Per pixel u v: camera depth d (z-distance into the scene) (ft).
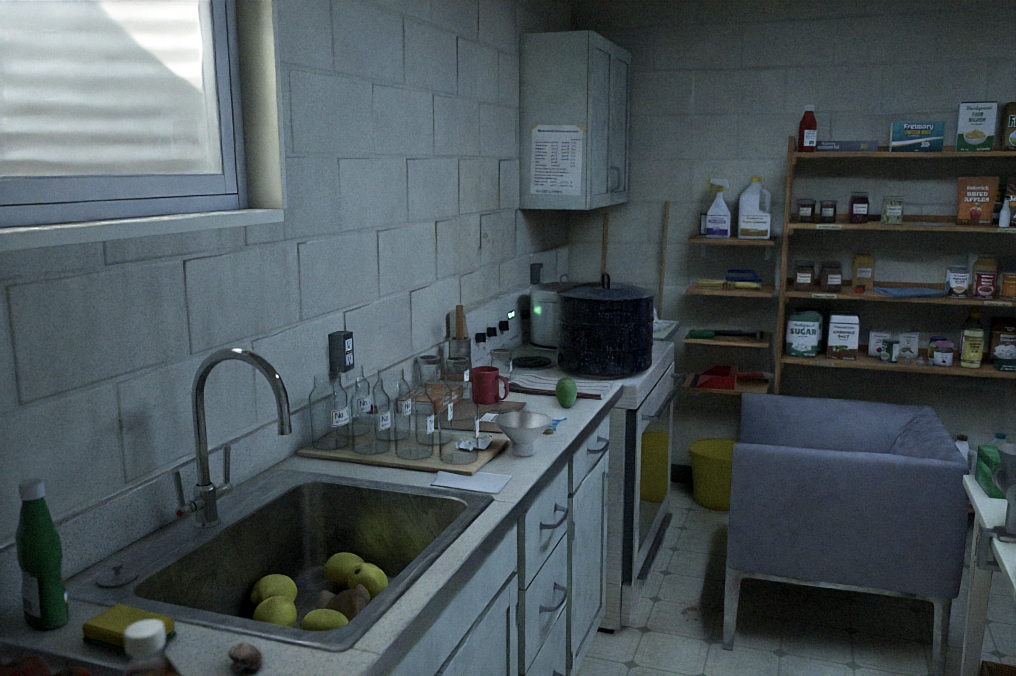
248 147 6.661
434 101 9.133
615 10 13.490
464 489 6.160
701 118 13.371
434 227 9.360
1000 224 11.510
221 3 6.319
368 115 7.830
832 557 8.963
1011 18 11.804
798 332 12.726
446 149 9.501
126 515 5.237
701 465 13.331
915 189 12.581
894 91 12.435
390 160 8.283
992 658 9.383
